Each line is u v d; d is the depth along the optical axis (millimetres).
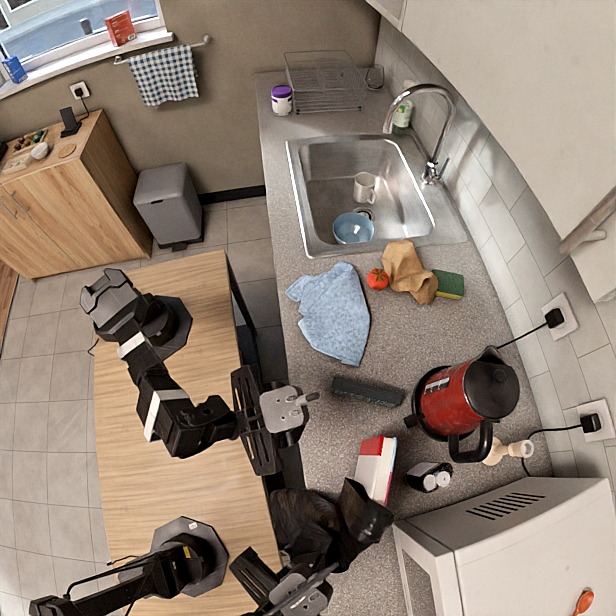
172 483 719
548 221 598
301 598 225
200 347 886
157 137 1586
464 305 819
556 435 618
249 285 1865
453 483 623
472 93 344
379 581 531
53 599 265
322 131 1130
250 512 698
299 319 795
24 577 1030
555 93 220
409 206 1080
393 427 682
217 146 1740
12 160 1145
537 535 350
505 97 289
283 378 1631
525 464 632
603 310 479
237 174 1967
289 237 904
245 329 1587
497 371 495
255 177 2020
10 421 1429
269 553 653
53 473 1332
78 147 1175
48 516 1221
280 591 231
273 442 403
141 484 712
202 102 1463
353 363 734
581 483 412
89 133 1220
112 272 502
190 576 555
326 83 1266
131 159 1669
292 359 750
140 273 991
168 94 1295
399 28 476
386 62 1247
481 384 504
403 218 1141
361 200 1173
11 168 1108
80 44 1076
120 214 1543
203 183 1976
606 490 368
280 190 985
